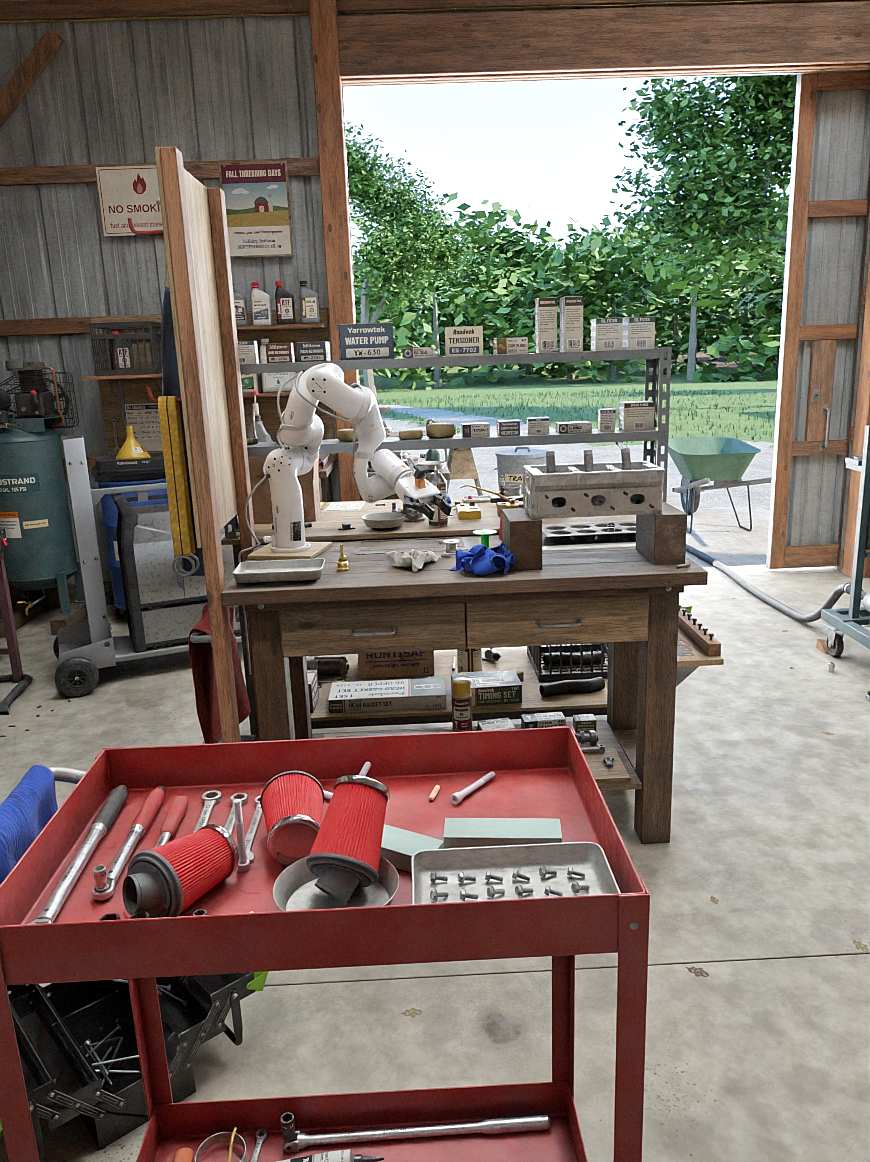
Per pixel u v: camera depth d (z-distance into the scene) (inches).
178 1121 60.88
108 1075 72.65
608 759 106.36
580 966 83.45
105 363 195.35
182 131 191.26
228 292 102.96
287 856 45.11
